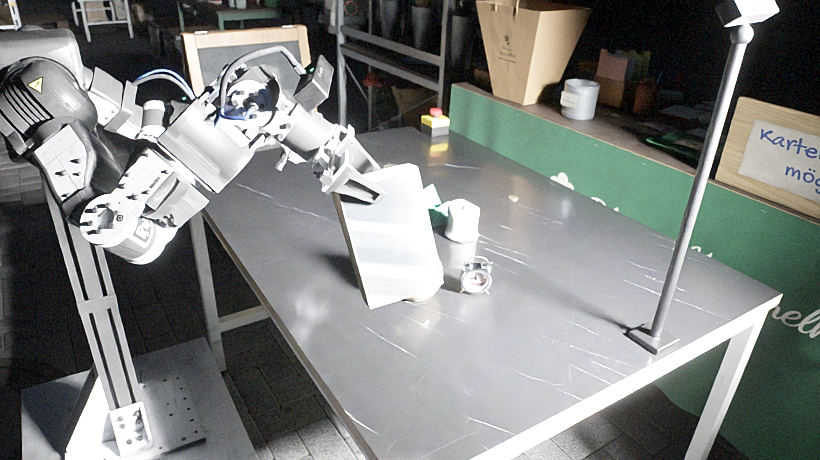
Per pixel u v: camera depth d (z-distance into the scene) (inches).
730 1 27.28
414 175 29.37
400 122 141.97
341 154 29.97
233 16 168.21
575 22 69.60
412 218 30.02
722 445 69.54
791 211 47.68
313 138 27.13
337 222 53.06
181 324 87.37
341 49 124.09
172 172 24.36
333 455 66.72
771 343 51.43
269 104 25.96
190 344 54.95
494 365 36.41
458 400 33.62
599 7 382.47
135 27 315.89
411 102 114.85
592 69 80.93
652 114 72.02
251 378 77.56
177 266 101.83
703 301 43.39
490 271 41.96
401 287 31.20
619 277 46.10
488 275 42.19
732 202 51.57
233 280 98.52
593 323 40.59
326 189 26.72
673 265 35.93
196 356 53.47
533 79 71.65
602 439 69.94
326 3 132.19
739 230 51.61
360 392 33.96
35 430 44.94
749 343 46.44
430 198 57.82
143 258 26.03
